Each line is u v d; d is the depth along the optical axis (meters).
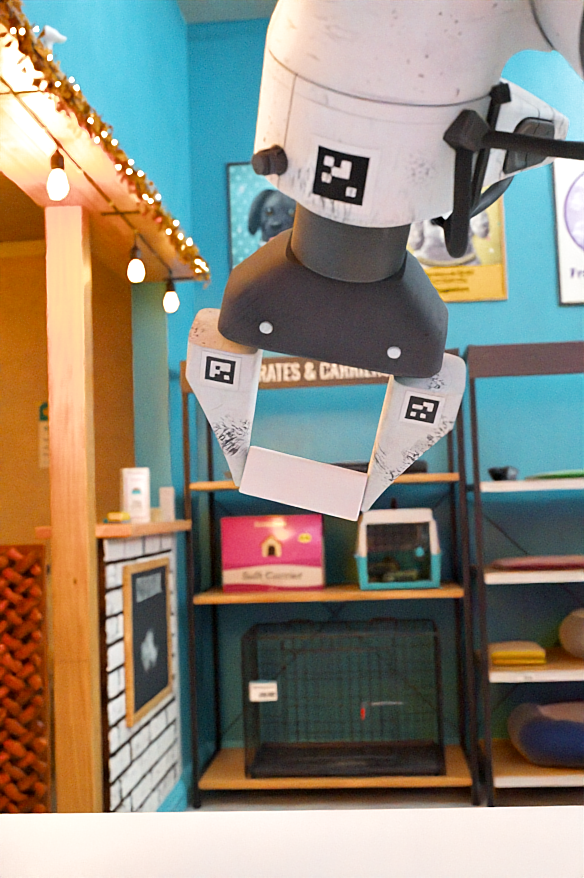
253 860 0.636
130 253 3.279
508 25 0.363
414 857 0.631
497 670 3.828
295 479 0.507
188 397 4.027
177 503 4.107
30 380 4.693
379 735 4.459
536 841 0.652
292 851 0.650
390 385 0.470
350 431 4.556
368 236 0.407
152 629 3.516
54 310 2.998
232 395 0.479
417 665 4.465
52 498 2.962
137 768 3.290
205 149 4.695
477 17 0.343
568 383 4.489
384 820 0.708
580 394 4.482
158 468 4.008
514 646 4.072
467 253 4.555
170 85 4.303
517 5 0.360
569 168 4.542
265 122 0.385
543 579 3.794
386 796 3.988
